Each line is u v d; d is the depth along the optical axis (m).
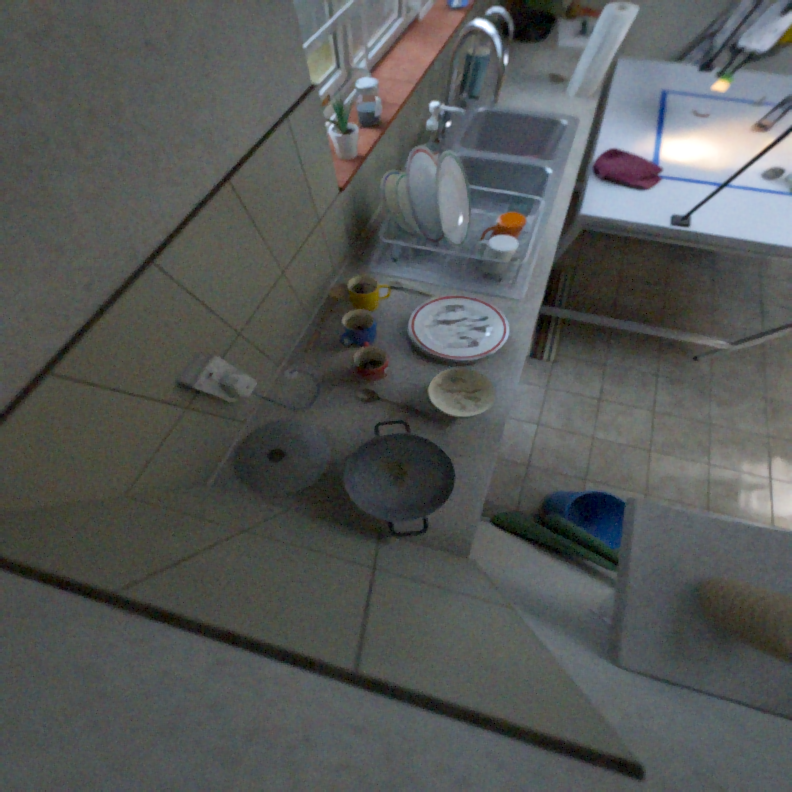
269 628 0.223
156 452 0.452
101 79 0.248
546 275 0.823
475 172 1.067
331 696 0.185
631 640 0.316
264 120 0.414
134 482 0.435
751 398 1.620
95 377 0.326
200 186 0.364
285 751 0.147
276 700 0.173
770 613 0.271
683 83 1.294
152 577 0.249
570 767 0.178
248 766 0.136
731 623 0.292
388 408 0.680
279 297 0.601
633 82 1.299
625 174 1.012
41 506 0.325
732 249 1.007
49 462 0.316
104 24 0.237
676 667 0.308
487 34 0.699
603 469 1.483
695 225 0.977
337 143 0.650
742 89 1.275
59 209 0.254
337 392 0.695
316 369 0.718
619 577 0.348
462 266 0.841
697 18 1.374
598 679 0.279
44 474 0.316
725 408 1.600
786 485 1.452
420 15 0.882
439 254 0.858
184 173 0.340
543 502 1.426
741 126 1.177
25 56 0.208
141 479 0.445
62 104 0.233
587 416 1.585
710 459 1.499
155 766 0.128
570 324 1.800
